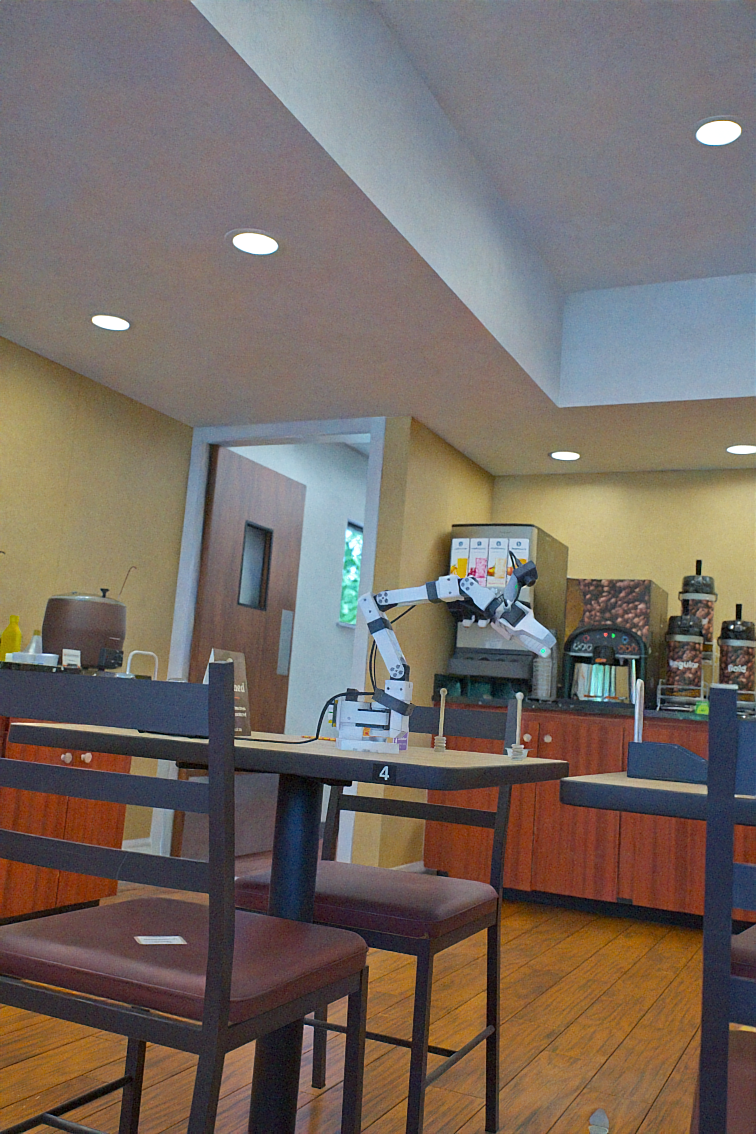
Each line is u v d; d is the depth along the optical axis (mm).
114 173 2605
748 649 4498
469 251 3292
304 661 6030
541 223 3734
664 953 3756
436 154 3036
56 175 2638
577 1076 2373
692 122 3045
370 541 4504
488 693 5323
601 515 5245
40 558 4099
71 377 4252
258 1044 1632
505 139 3210
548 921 4189
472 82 2935
